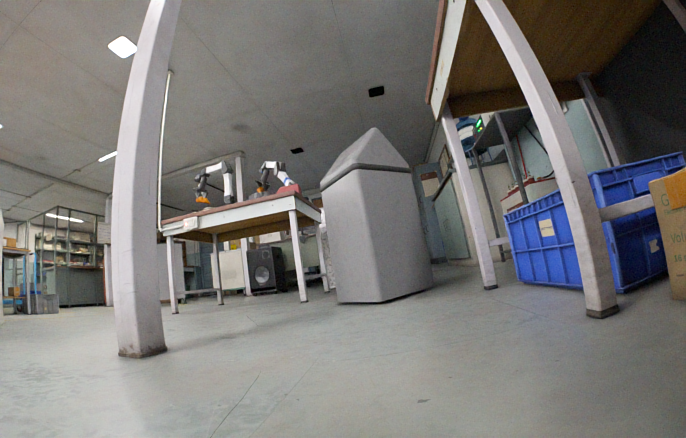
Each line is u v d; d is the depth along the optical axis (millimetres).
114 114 2741
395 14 2265
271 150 4578
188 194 5816
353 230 1247
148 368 491
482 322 531
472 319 576
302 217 2606
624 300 358
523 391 228
